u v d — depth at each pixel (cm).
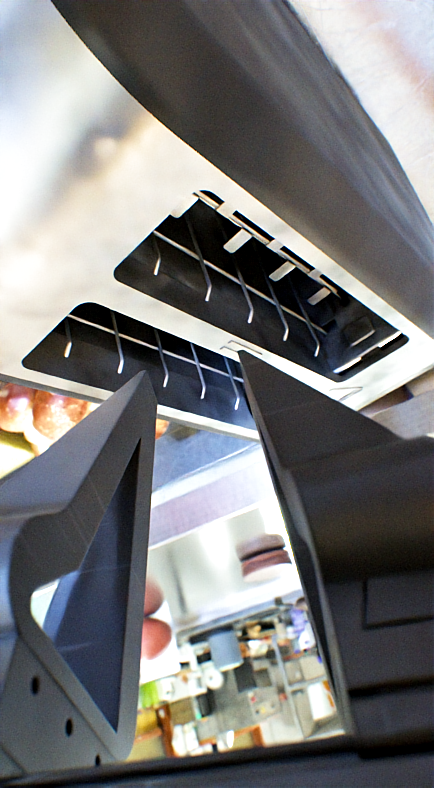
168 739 695.2
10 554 7.0
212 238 24.4
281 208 15.8
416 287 22.1
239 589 81.9
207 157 13.6
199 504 48.9
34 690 7.2
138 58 11.7
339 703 8.5
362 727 5.3
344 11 29.3
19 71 12.1
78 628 10.5
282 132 14.6
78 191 13.6
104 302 17.2
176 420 25.6
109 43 11.4
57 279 15.9
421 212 29.6
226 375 29.0
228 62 12.8
